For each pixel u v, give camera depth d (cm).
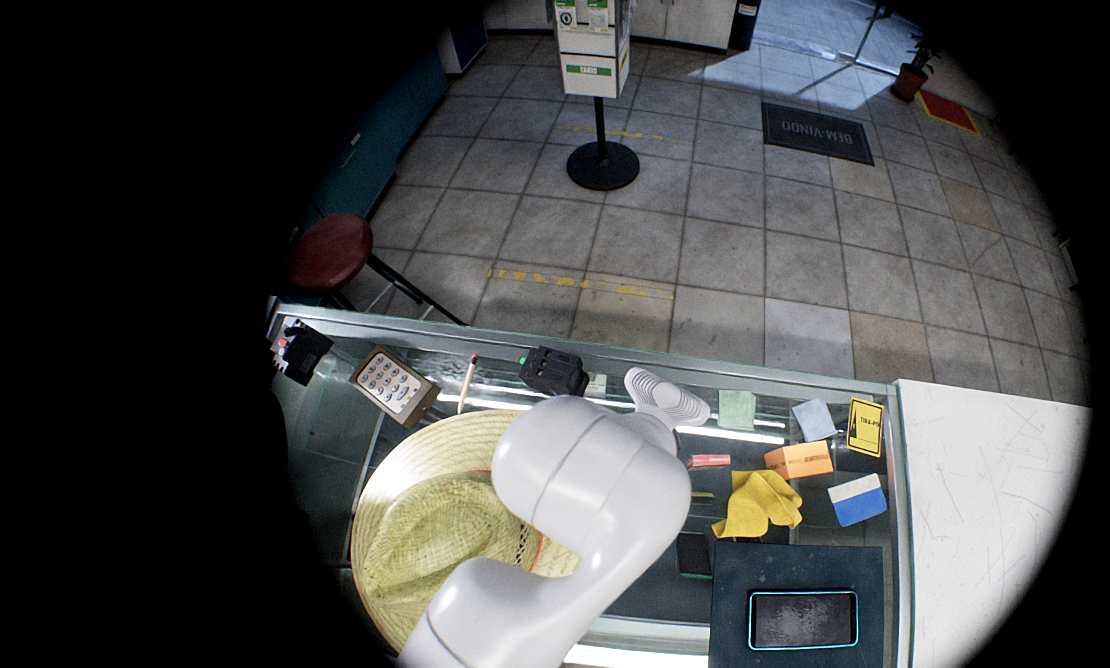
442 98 216.1
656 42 263.4
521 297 166.5
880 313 185.3
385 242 170.4
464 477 36.7
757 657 44.4
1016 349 188.5
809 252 195.3
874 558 50.7
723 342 168.8
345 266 91.7
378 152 161.5
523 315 163.1
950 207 227.7
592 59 137.4
